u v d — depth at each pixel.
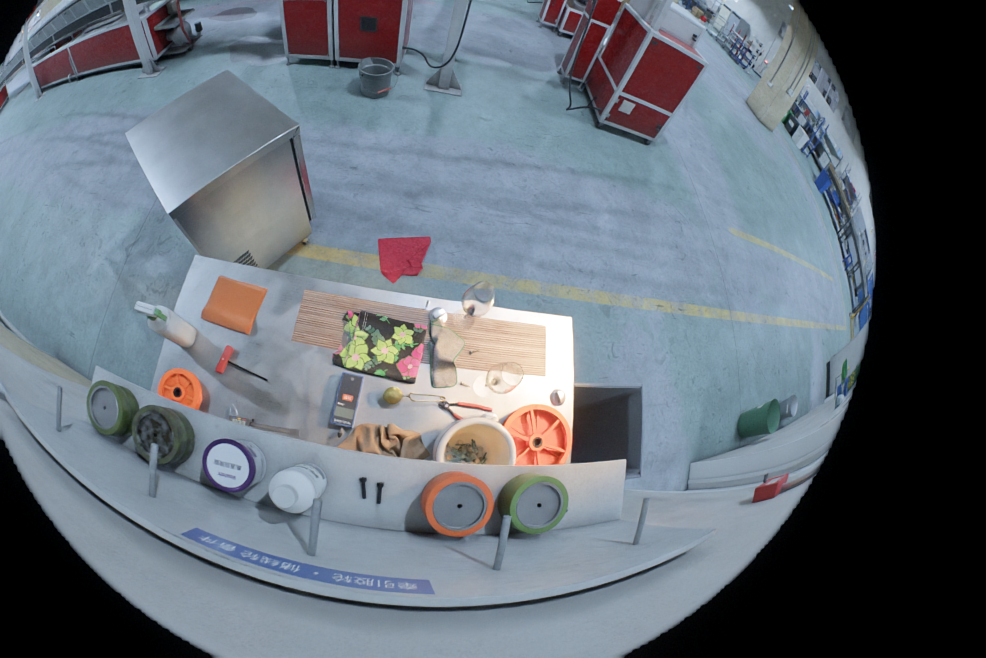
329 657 0.128
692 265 2.392
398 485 0.556
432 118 2.761
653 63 2.265
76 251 1.790
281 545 0.330
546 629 0.189
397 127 2.658
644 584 0.237
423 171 2.460
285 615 0.195
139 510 0.244
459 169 2.512
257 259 1.712
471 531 0.468
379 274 2.037
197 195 1.131
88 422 0.478
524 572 0.316
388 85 2.764
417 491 0.554
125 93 2.672
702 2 10.572
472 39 3.600
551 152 2.753
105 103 2.588
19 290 1.496
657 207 2.646
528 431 0.903
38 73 2.377
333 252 2.069
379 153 2.498
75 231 1.861
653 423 1.737
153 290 1.783
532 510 0.496
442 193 2.382
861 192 2.869
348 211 2.222
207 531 0.288
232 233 1.430
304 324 0.996
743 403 1.813
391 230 2.191
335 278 1.991
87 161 2.190
